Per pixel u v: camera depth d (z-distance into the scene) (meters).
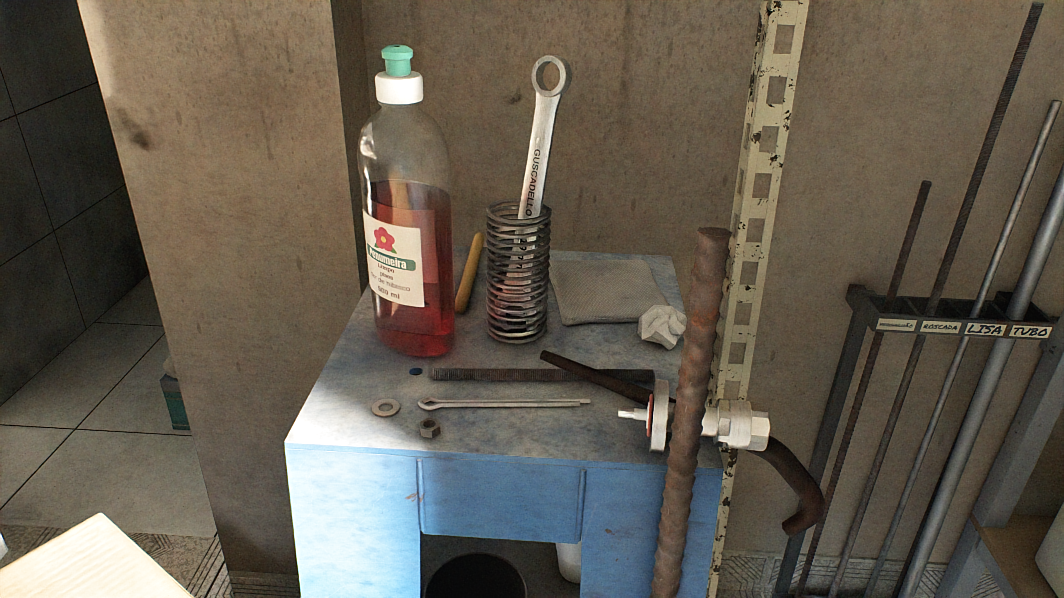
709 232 0.406
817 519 0.491
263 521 1.166
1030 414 1.065
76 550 0.586
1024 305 0.945
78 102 1.970
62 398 1.781
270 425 1.066
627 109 0.926
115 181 2.148
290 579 1.223
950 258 0.919
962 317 0.933
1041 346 1.049
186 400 1.053
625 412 0.489
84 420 1.712
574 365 0.547
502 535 0.523
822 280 1.027
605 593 0.543
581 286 0.682
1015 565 1.103
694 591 0.536
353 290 0.944
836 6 0.852
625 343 0.612
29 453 1.611
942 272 0.930
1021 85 0.883
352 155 0.878
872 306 0.952
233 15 0.784
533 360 0.587
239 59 0.807
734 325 0.857
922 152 0.930
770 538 1.279
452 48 0.903
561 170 0.971
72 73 1.941
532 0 0.870
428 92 0.931
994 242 0.983
